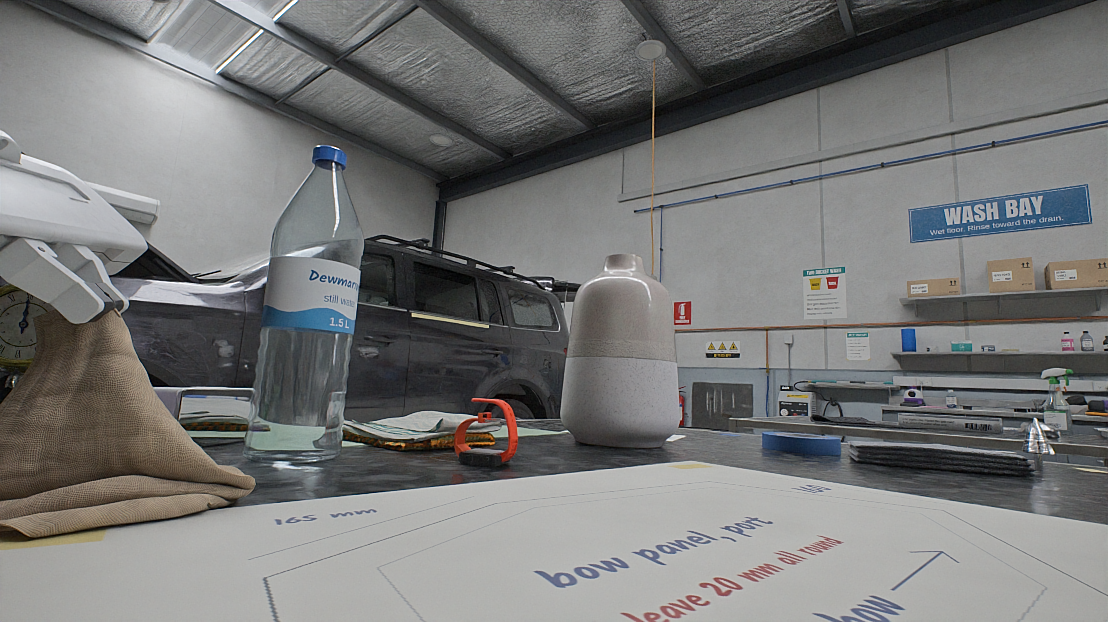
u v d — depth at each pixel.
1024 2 4.933
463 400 4.034
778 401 5.550
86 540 0.234
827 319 5.641
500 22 5.851
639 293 0.789
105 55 6.149
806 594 0.213
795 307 5.860
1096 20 4.669
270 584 0.196
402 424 0.696
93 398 0.287
